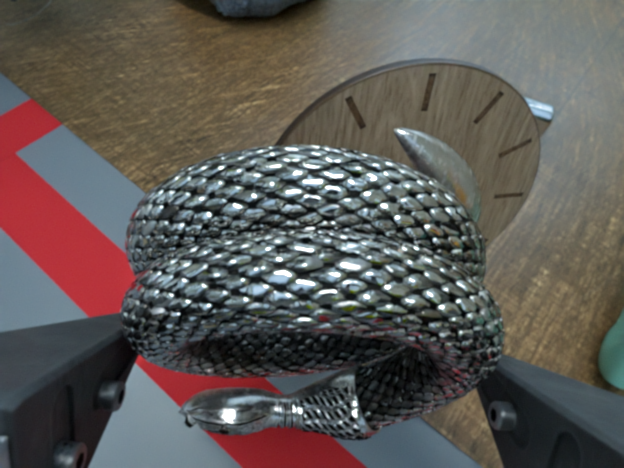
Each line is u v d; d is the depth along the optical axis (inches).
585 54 14.12
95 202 9.45
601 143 11.94
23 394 2.25
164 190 3.12
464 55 13.40
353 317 2.53
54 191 9.48
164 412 7.41
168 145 10.41
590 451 2.68
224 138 10.69
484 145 6.67
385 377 4.30
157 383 7.64
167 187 3.11
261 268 2.51
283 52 12.62
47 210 9.22
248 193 2.80
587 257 9.88
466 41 13.80
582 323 9.00
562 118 12.32
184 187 2.97
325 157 2.85
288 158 2.82
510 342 8.63
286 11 13.70
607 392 3.48
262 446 7.28
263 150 2.92
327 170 2.79
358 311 2.51
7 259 8.56
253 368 4.61
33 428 2.35
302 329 2.63
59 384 2.60
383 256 2.59
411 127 6.20
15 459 2.21
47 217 9.13
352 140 6.17
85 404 3.02
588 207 10.67
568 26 14.91
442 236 3.11
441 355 3.02
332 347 4.81
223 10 12.55
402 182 2.91
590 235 10.22
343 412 4.38
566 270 9.64
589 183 11.10
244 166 2.85
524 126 6.55
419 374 3.89
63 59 11.63
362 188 2.80
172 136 10.56
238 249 2.62
